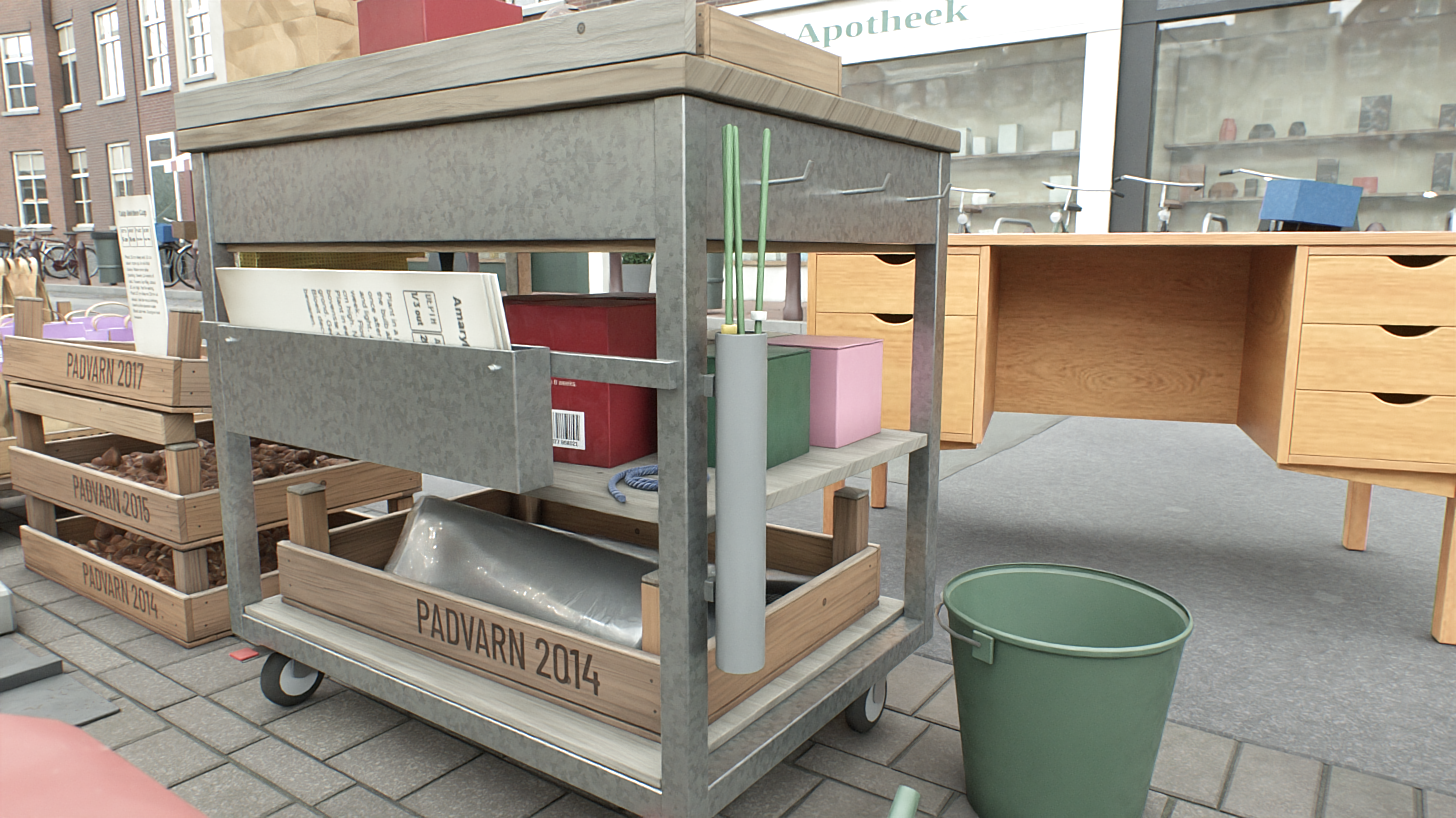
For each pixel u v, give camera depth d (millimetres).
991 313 1952
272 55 1239
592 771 988
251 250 1290
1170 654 1043
